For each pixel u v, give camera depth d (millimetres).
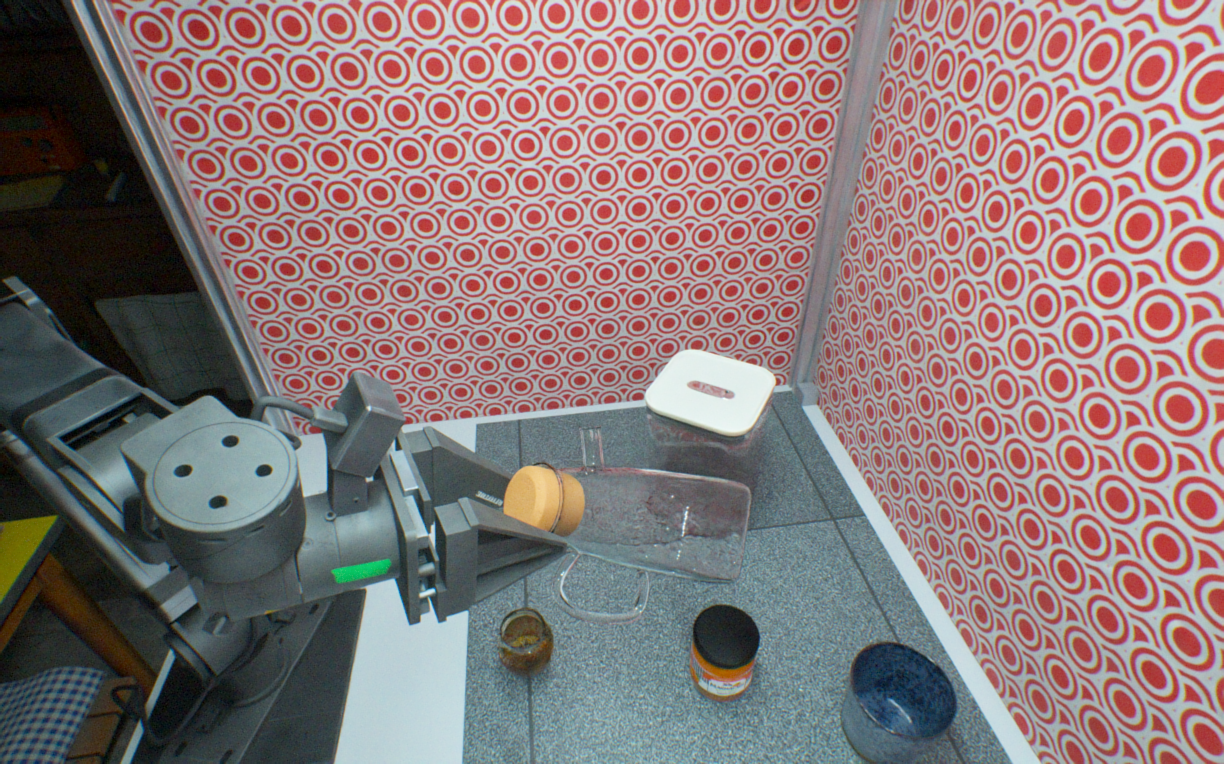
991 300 607
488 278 876
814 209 880
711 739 623
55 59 1825
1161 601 462
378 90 718
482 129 758
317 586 355
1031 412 570
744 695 657
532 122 761
